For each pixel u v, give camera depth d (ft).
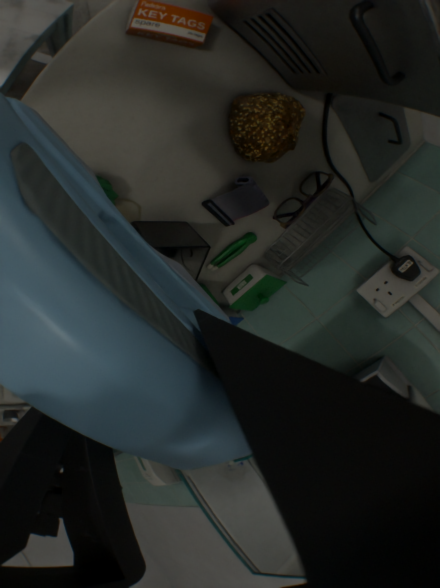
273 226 1.365
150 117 0.614
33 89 0.367
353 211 1.425
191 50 0.425
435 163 1.085
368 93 0.398
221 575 1.309
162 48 0.395
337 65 0.347
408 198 1.257
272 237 1.450
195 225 1.129
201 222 1.128
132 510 2.768
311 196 1.100
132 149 0.696
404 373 1.155
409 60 0.184
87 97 0.470
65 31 0.493
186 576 1.597
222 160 0.874
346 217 1.570
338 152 1.028
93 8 0.779
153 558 2.172
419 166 1.177
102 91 0.471
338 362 1.471
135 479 2.761
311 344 1.633
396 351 1.224
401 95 0.318
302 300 1.745
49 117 0.472
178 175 0.864
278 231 1.423
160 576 1.837
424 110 0.313
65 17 0.334
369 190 1.420
